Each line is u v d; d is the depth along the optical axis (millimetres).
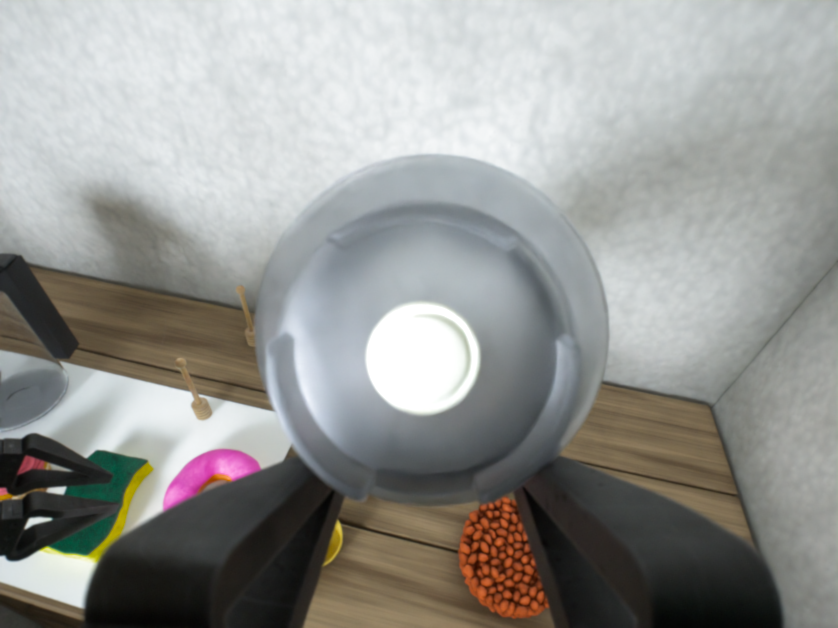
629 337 620
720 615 61
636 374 663
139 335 674
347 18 431
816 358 488
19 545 334
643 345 624
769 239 488
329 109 494
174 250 691
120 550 66
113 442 540
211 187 597
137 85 521
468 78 445
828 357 471
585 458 576
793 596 453
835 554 415
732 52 385
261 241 642
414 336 74
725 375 629
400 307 76
